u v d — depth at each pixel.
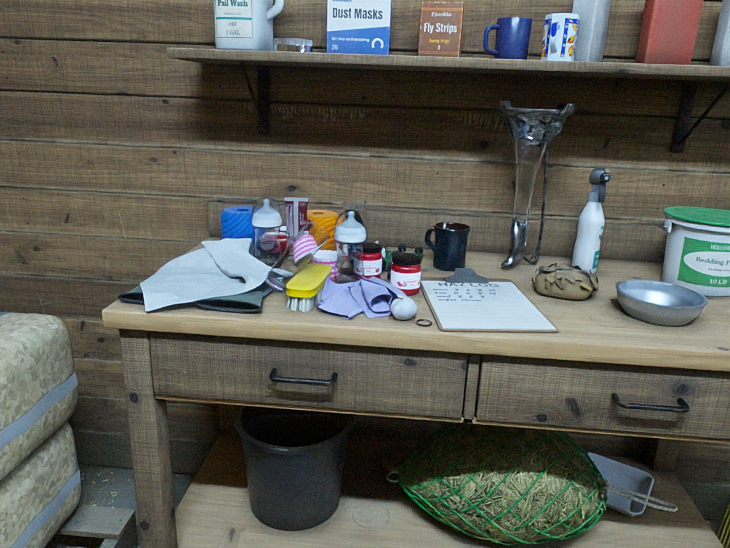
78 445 1.945
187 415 1.871
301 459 1.335
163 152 1.614
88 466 1.973
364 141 1.556
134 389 1.156
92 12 1.516
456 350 1.047
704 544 1.427
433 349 1.050
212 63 1.508
